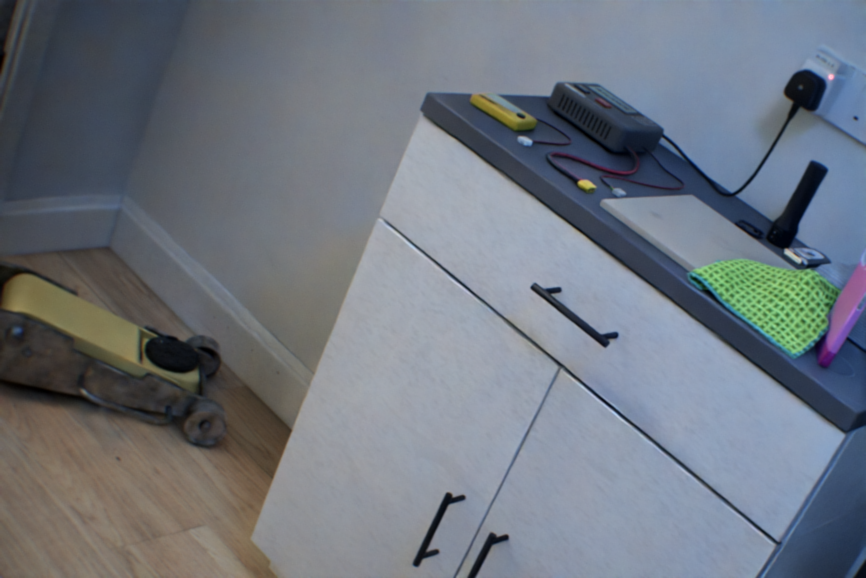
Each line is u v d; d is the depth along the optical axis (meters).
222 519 2.278
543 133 1.832
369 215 2.405
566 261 1.697
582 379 1.707
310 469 2.024
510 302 1.758
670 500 1.654
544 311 1.728
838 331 1.526
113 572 2.060
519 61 2.167
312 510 2.035
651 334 1.638
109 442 2.317
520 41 2.160
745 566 1.604
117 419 2.380
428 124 1.798
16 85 2.424
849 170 1.862
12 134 2.486
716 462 1.609
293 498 2.056
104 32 2.521
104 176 2.747
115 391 2.360
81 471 2.223
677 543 1.657
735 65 1.942
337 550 2.014
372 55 2.351
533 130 1.825
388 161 2.361
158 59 2.661
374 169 2.383
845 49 1.838
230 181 2.613
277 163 2.527
